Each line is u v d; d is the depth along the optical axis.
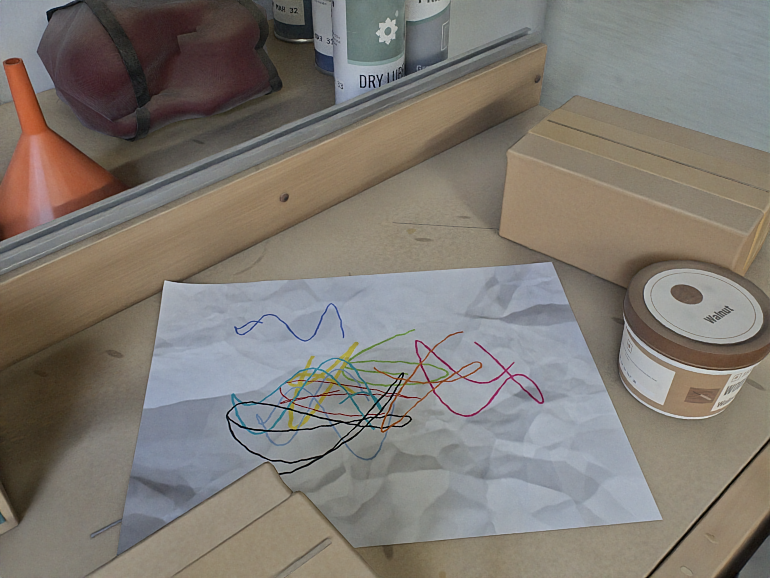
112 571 0.247
